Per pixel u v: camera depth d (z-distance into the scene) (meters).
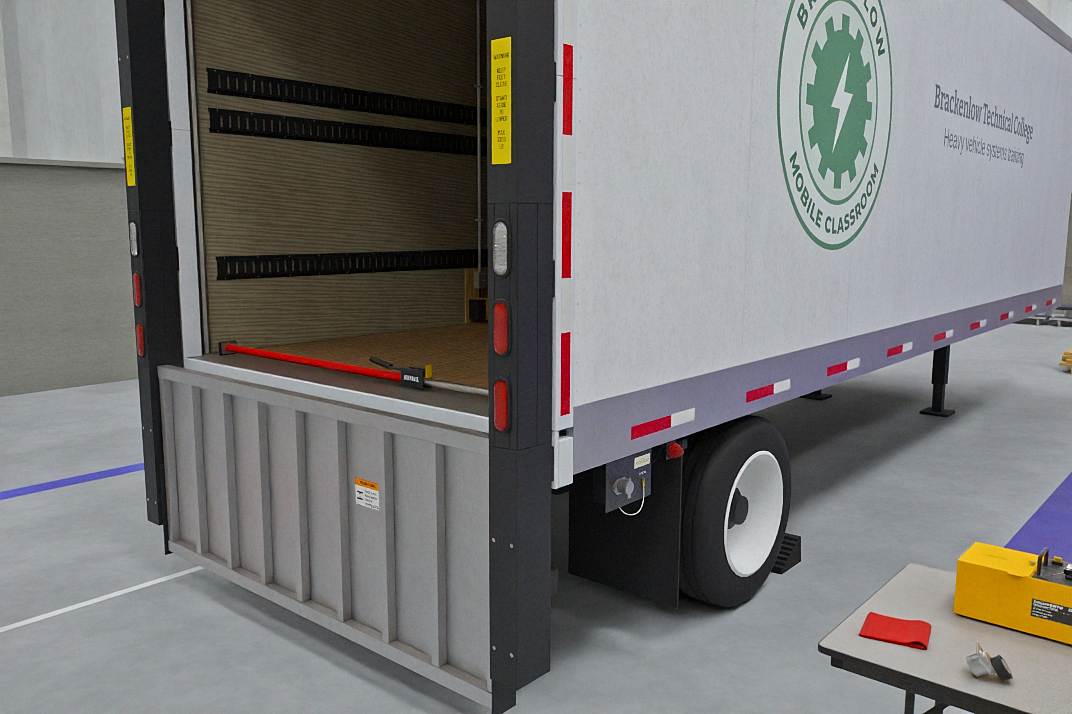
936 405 8.584
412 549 3.318
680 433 3.550
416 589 3.329
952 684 2.112
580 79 2.849
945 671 2.173
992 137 6.683
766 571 4.352
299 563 3.754
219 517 4.251
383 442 3.291
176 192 4.400
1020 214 7.609
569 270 2.896
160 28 4.254
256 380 4.093
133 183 4.269
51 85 10.658
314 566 3.762
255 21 4.706
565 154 2.821
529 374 2.801
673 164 3.321
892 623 2.421
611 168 3.025
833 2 4.266
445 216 5.899
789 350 4.276
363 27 5.242
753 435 4.103
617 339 3.153
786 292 4.186
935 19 5.426
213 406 4.171
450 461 3.125
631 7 3.021
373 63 5.324
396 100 5.468
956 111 5.934
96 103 11.073
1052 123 8.217
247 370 4.142
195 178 4.506
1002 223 7.168
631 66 3.055
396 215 5.577
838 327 4.722
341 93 5.152
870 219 4.923
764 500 4.445
